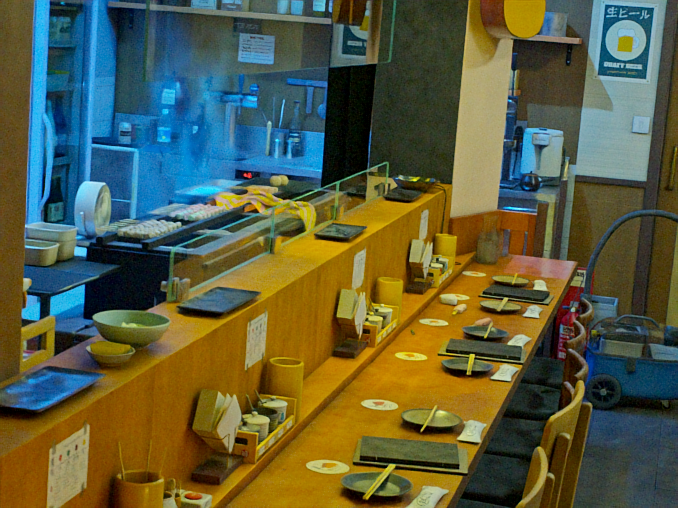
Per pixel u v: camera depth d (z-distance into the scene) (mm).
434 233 5655
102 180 7988
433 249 5676
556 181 7759
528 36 5962
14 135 2443
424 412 3672
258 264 3812
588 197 7948
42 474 2256
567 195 7973
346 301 4099
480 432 3552
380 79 5980
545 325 4984
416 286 5204
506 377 4120
